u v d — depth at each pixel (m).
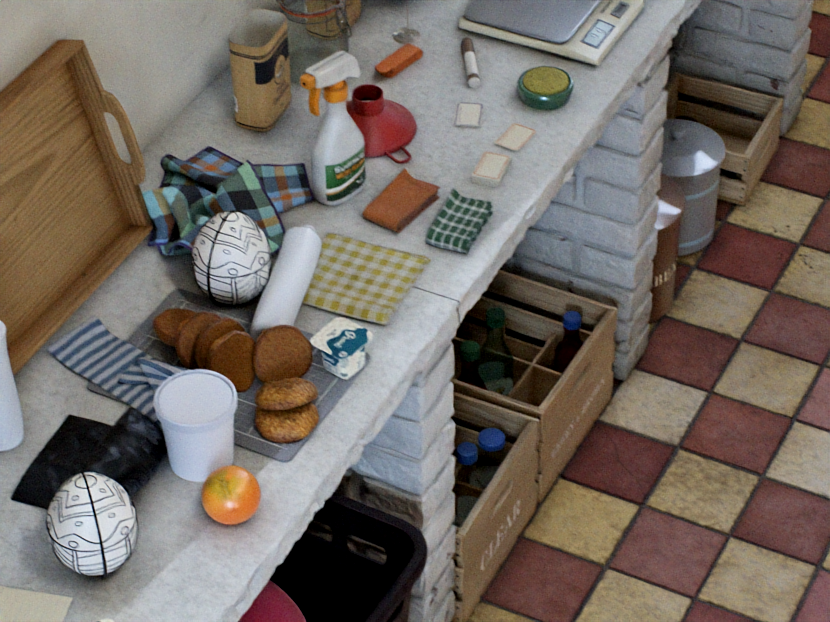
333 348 2.753
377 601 3.120
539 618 3.500
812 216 4.260
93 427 2.721
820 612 3.498
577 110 3.220
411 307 2.892
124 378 2.779
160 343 2.843
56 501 2.478
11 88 2.779
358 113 3.150
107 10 2.962
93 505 2.457
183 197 3.003
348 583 3.131
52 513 2.481
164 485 2.652
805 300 4.076
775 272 4.135
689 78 4.411
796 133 4.465
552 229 3.762
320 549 3.122
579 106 3.227
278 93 3.182
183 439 2.605
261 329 2.796
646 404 3.869
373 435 2.764
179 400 2.617
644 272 3.812
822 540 3.616
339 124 2.986
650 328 4.021
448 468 3.159
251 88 3.146
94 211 2.956
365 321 2.873
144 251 2.991
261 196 3.047
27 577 2.544
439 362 3.001
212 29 3.246
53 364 2.821
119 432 2.656
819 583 3.545
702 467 3.749
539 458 3.620
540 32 3.323
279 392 2.688
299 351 2.773
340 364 2.762
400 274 2.934
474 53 3.313
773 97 4.354
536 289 3.802
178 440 2.610
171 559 2.561
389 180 3.100
